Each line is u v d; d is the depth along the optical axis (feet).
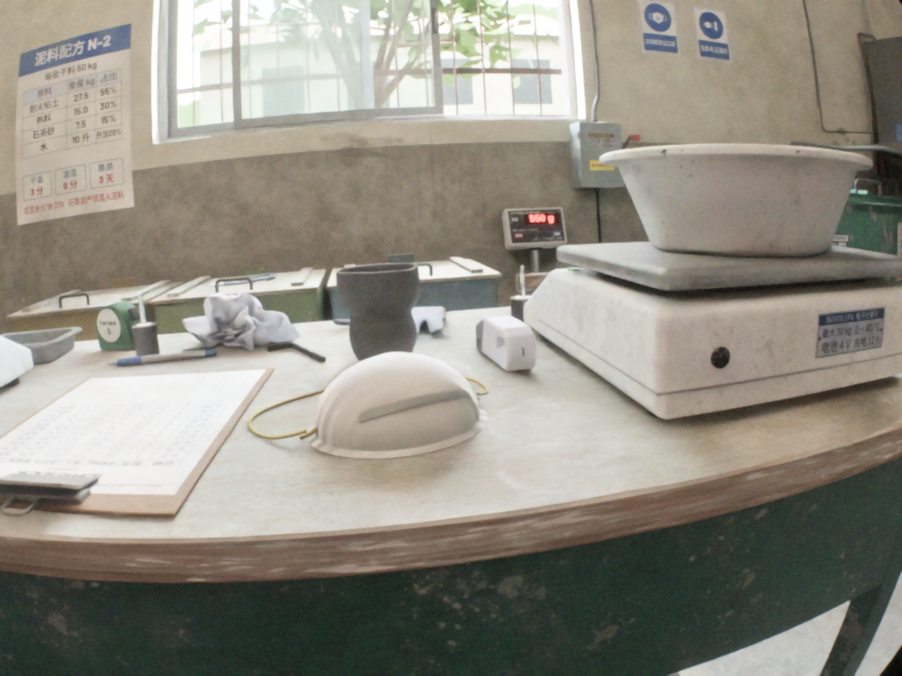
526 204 8.092
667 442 1.261
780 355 1.313
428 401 1.328
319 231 7.771
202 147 7.332
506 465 1.217
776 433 1.236
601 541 1.180
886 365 1.387
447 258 8.081
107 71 6.893
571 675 1.251
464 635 1.179
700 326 1.263
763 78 8.228
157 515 1.021
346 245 7.857
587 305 1.663
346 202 7.750
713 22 7.936
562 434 1.358
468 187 7.938
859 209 5.023
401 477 1.188
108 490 1.098
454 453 1.292
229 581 0.986
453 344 2.281
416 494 1.112
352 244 7.866
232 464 1.270
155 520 1.012
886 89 7.833
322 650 1.141
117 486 1.119
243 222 7.603
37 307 5.736
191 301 5.738
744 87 8.212
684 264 1.313
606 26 7.756
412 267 2.032
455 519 1.017
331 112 7.775
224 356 2.271
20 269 7.204
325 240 7.805
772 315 1.288
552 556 1.169
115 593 1.053
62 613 1.045
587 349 1.685
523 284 2.435
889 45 7.352
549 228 7.851
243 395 1.726
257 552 0.972
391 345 2.022
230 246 7.636
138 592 1.060
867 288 1.371
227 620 1.098
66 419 1.527
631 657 1.268
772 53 8.170
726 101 8.214
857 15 8.254
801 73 8.305
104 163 7.144
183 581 0.964
